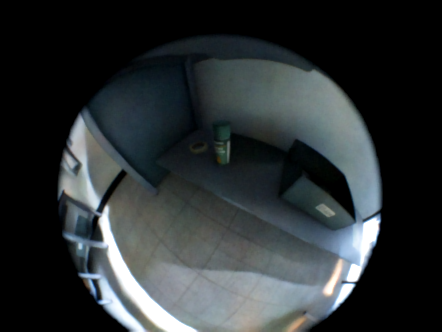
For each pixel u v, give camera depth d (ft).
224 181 1.186
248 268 1.133
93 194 1.254
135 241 1.352
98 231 1.315
